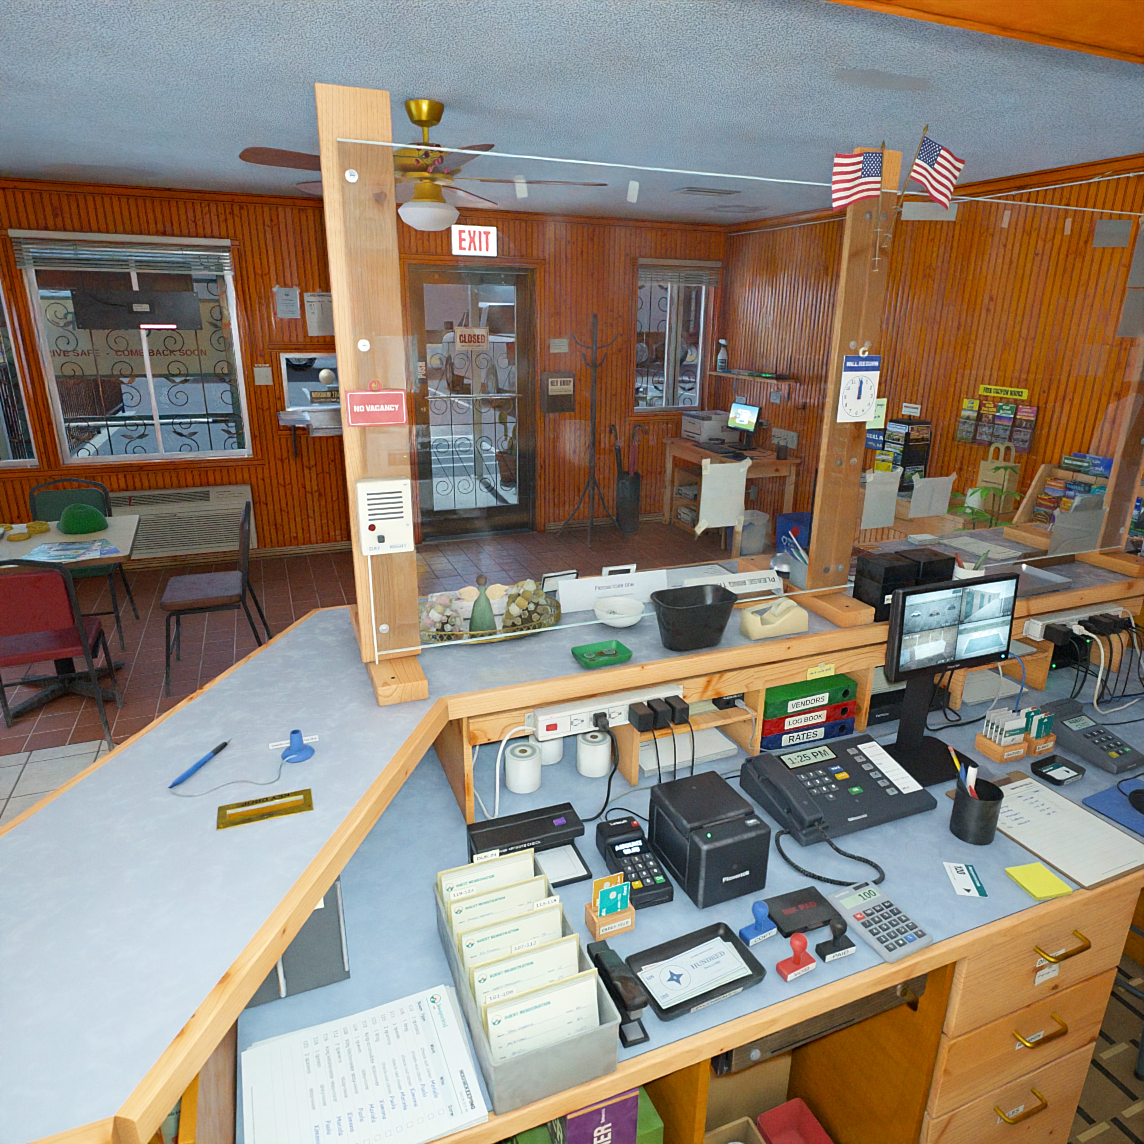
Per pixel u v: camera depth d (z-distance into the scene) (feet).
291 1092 3.263
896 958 3.981
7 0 6.114
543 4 6.025
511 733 4.775
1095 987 4.889
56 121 10.108
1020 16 2.617
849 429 5.657
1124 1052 6.367
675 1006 3.706
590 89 8.287
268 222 16.588
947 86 7.980
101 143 11.433
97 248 15.831
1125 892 4.639
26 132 10.780
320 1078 3.325
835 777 5.309
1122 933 4.814
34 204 15.006
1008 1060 4.732
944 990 4.321
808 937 4.141
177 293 16.542
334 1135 3.096
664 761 5.636
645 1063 3.432
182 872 3.152
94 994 2.588
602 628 5.660
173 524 17.019
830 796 5.125
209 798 3.630
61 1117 2.194
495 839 4.442
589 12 6.170
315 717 4.365
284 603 15.789
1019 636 6.501
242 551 11.843
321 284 17.330
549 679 4.860
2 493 16.189
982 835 4.855
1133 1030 6.566
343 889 4.432
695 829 4.324
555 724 4.814
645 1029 3.570
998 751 5.779
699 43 6.834
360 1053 3.440
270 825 3.447
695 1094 3.766
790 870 4.639
